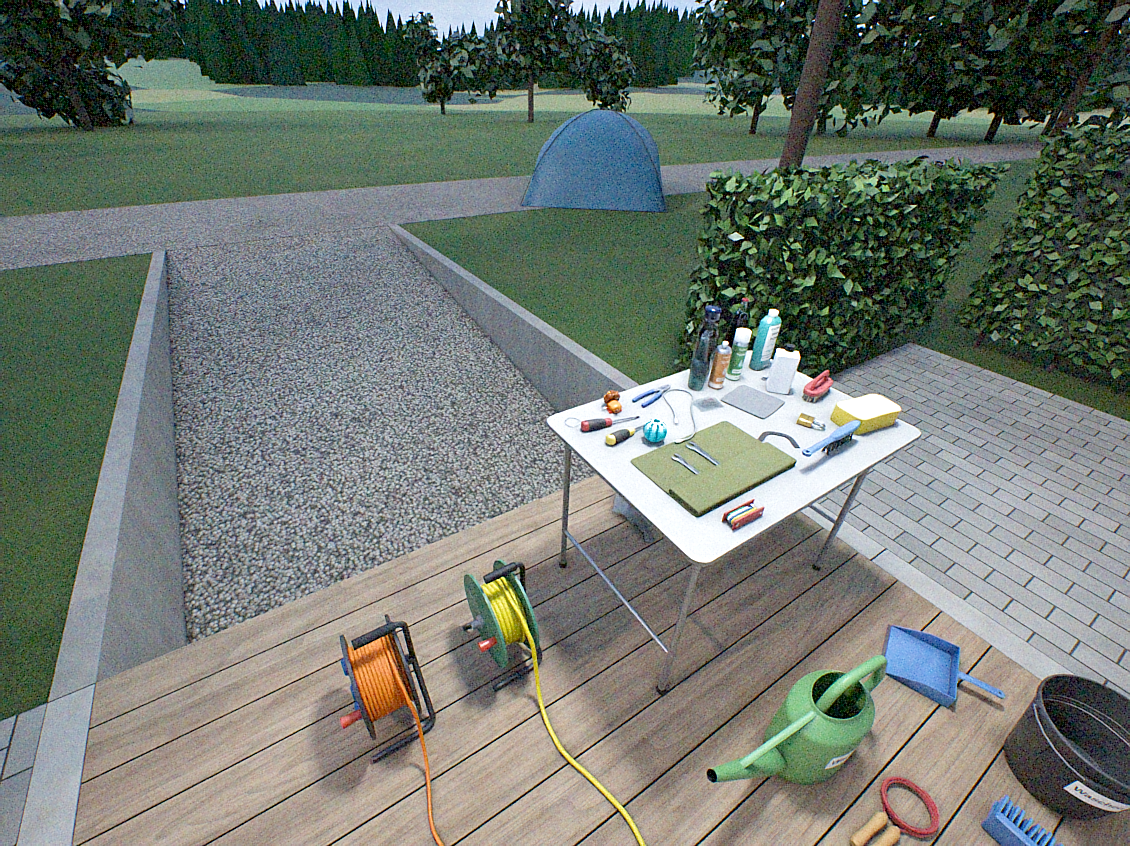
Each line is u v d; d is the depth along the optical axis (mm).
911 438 1466
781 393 1674
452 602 1767
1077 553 1988
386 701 1273
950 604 1781
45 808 1234
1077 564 1940
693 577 1188
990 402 2985
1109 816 1246
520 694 1499
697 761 1352
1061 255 3012
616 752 1369
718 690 1516
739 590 1825
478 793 1283
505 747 1376
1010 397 3039
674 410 1579
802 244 2271
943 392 3080
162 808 1241
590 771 1329
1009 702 1489
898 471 2419
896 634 1676
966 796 1286
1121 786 1086
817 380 1605
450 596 1788
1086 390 3127
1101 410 2924
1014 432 2716
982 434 2696
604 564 1920
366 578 1849
